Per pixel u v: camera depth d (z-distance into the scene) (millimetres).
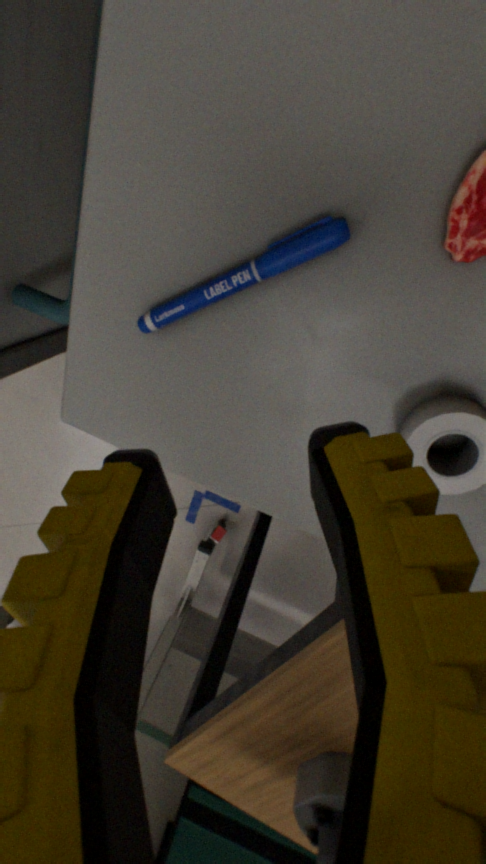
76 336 277
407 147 184
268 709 454
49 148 319
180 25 186
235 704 481
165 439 295
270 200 209
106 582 68
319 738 454
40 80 285
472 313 207
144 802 57
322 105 186
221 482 299
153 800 989
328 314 227
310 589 1541
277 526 1448
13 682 54
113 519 78
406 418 239
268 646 1447
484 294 202
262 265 213
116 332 268
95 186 230
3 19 243
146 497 85
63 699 53
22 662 57
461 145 179
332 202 202
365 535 66
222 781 567
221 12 180
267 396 259
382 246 205
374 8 166
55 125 315
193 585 1455
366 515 69
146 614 79
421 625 53
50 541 78
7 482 1742
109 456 92
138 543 80
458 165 182
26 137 294
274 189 207
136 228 234
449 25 162
